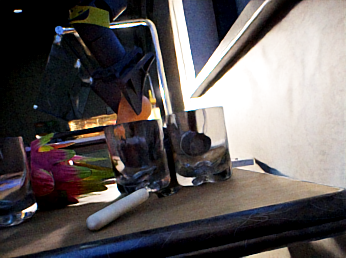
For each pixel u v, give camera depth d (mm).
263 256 930
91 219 329
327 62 450
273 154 708
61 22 7409
